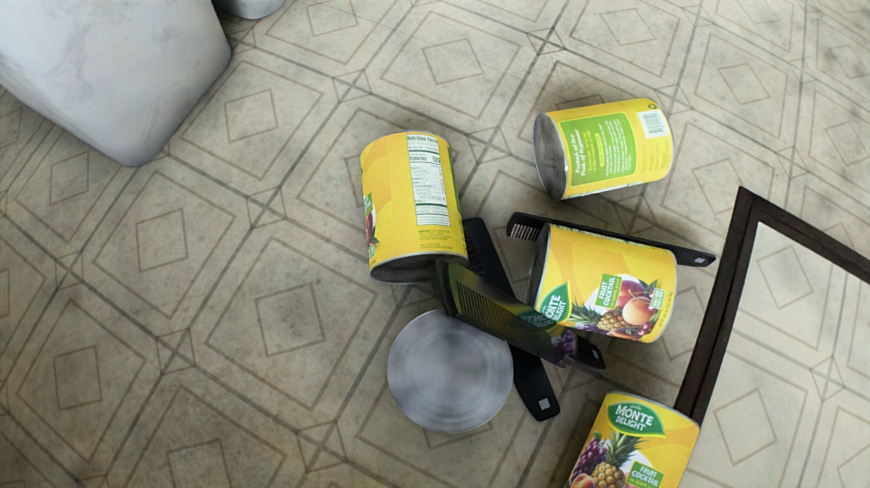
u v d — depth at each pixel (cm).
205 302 40.4
